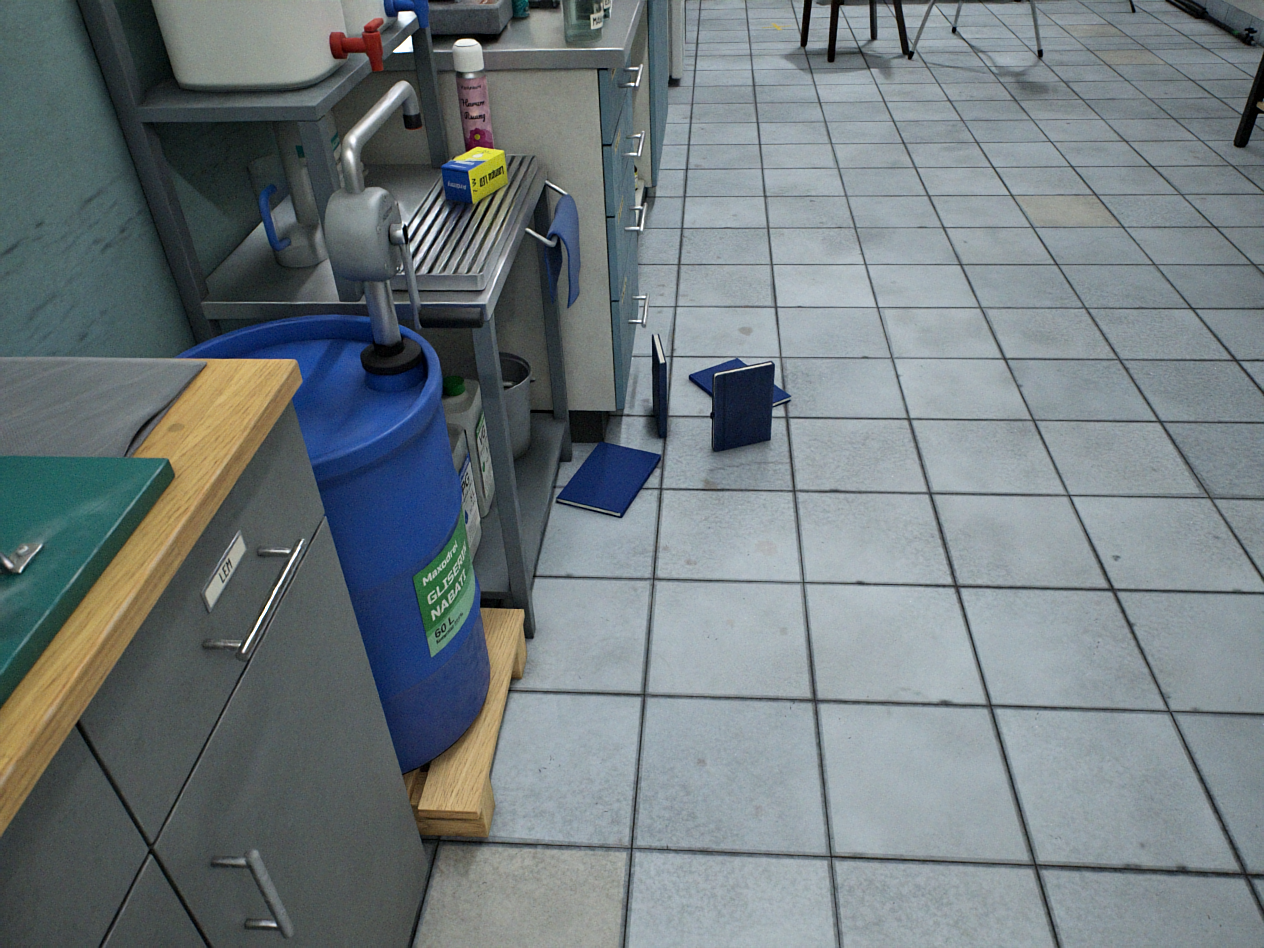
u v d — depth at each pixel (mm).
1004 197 3514
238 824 809
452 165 1621
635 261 2516
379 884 1165
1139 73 4757
